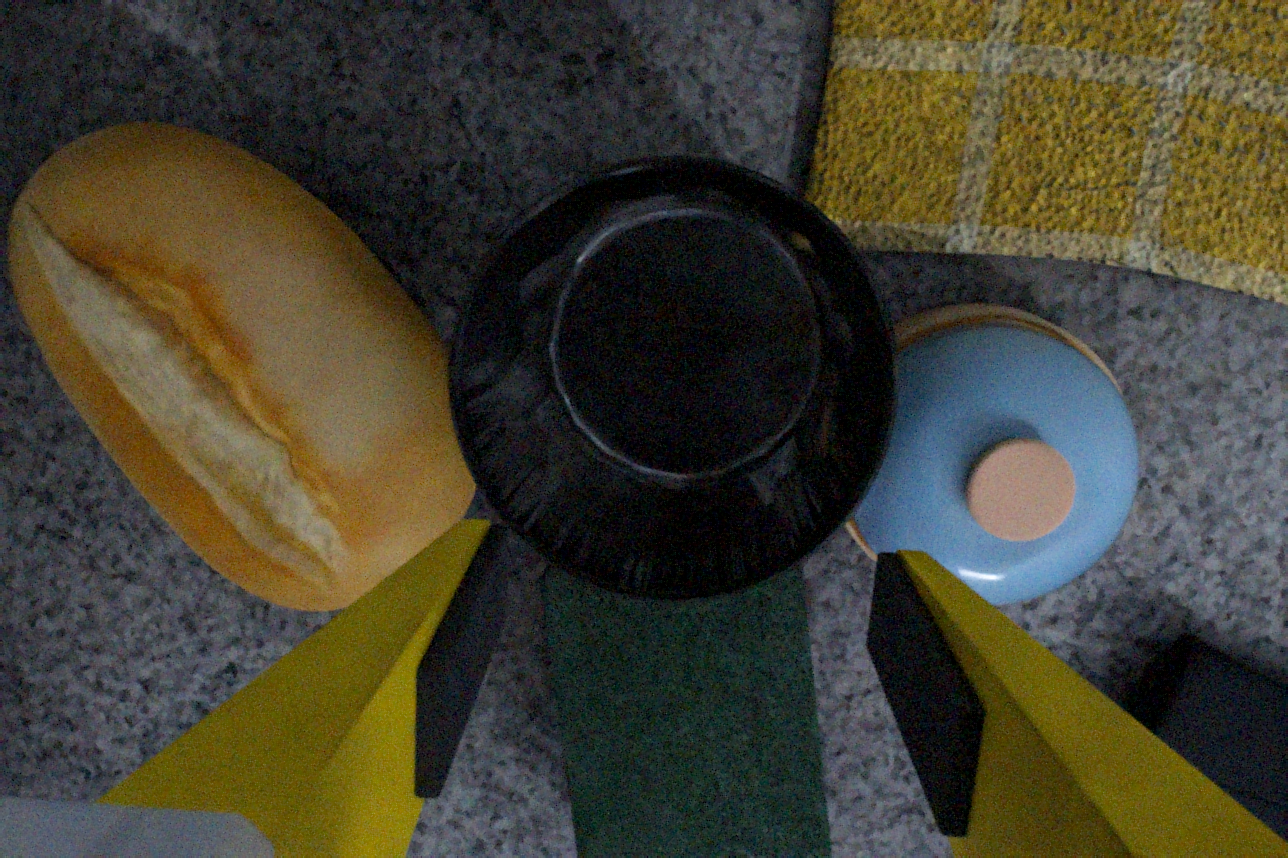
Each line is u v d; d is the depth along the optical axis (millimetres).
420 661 80
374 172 270
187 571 295
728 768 264
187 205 223
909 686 93
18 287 234
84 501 293
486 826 306
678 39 260
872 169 257
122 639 301
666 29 259
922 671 89
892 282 269
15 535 296
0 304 283
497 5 261
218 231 223
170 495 237
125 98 270
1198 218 256
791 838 267
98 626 300
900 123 255
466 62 264
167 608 298
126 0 265
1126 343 269
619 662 260
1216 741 267
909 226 260
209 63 267
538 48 262
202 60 267
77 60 269
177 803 53
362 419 229
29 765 310
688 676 259
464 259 273
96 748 308
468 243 273
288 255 228
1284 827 268
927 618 93
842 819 300
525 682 297
